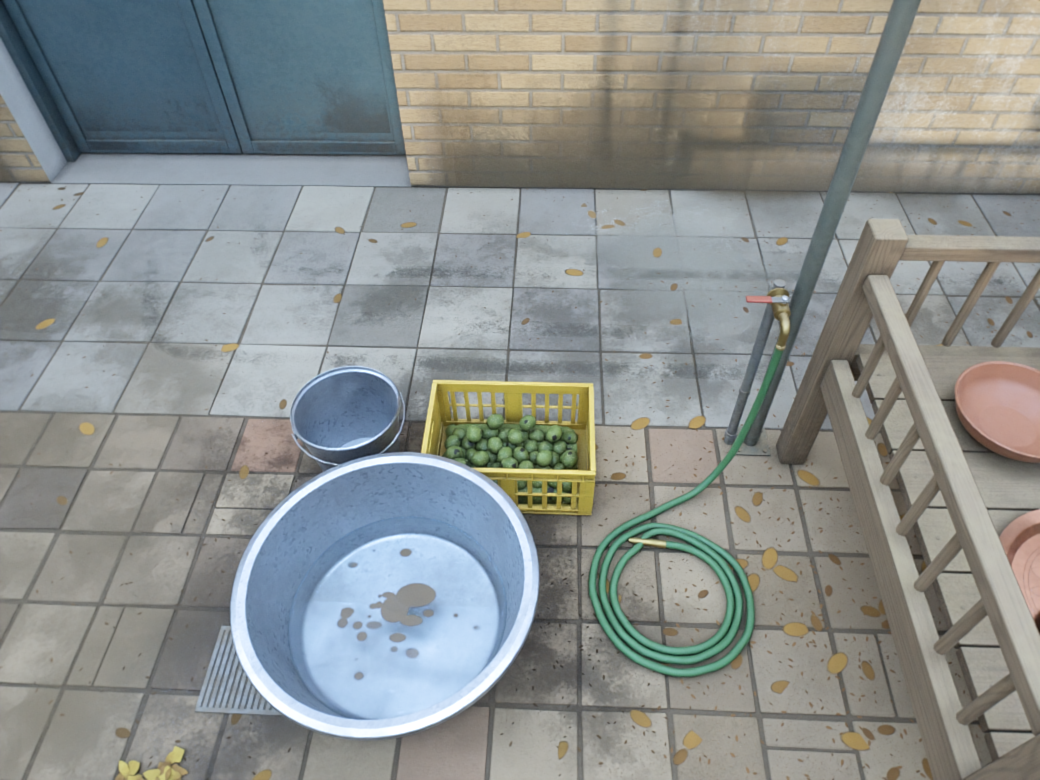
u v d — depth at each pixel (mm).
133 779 1567
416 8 2473
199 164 3129
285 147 3124
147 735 1637
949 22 2433
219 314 2522
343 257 2711
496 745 1613
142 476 2091
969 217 2816
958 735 1204
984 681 1237
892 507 1486
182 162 3141
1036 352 1758
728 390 2266
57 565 1912
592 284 2596
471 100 2711
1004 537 1389
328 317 2506
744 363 2338
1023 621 1056
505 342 2417
